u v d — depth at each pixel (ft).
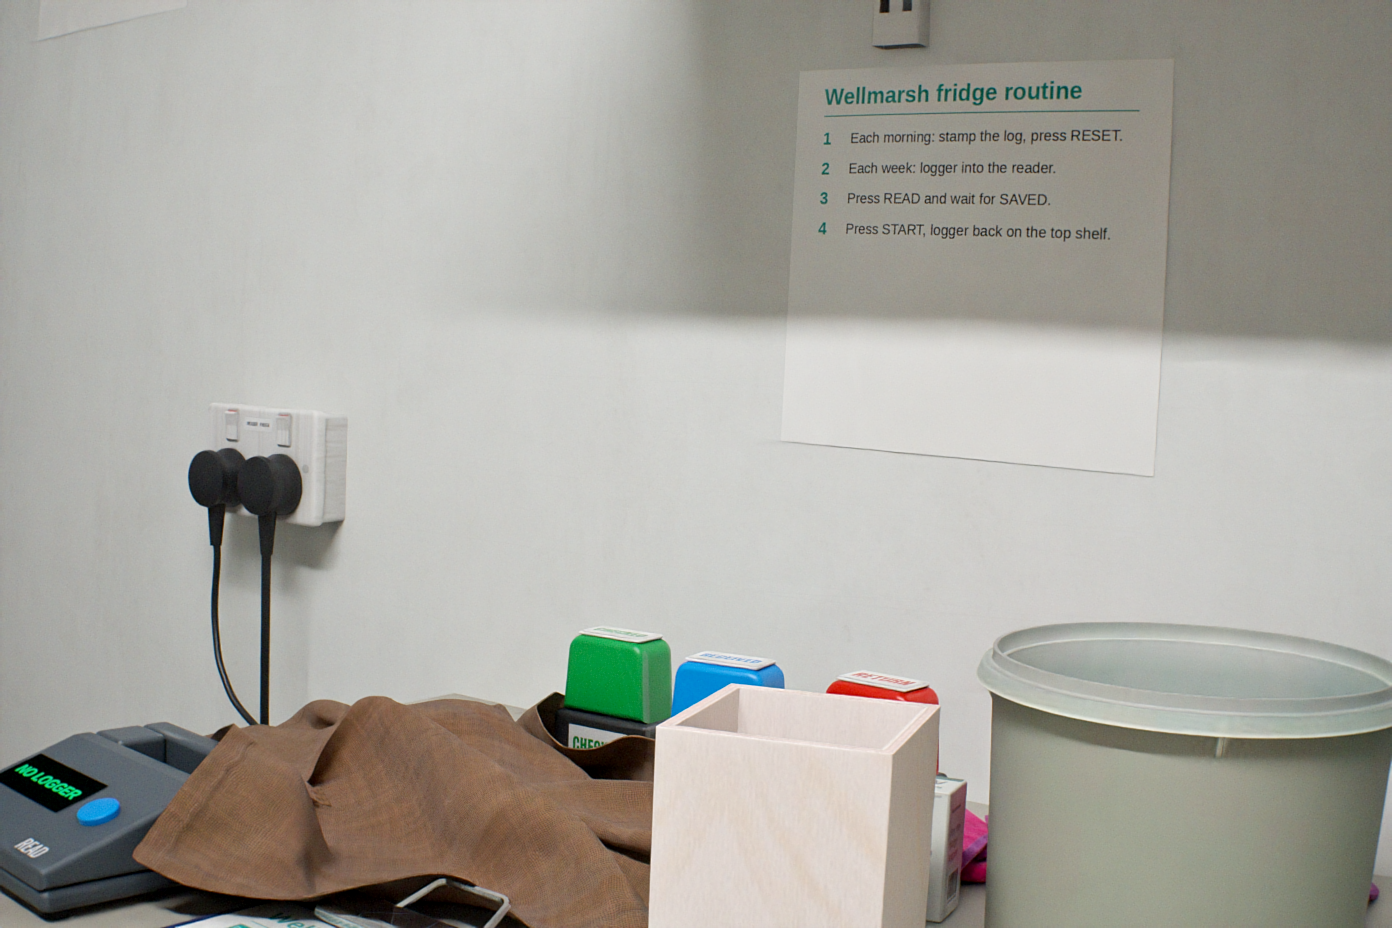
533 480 3.262
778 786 1.748
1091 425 2.590
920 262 2.750
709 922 1.782
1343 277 2.348
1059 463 2.624
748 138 2.946
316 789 2.499
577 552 3.203
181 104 3.887
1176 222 2.497
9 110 4.353
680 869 1.790
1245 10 2.414
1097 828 1.823
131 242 4.014
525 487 3.275
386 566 3.510
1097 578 2.594
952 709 2.749
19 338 4.331
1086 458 2.597
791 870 1.748
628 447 3.124
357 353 3.541
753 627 2.975
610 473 3.150
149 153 3.965
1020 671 1.917
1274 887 1.774
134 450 4.026
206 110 3.830
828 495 2.876
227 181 3.786
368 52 3.501
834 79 2.838
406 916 1.948
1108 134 2.551
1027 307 2.642
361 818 2.434
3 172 4.372
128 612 4.065
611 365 3.141
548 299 3.226
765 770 1.752
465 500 3.369
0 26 4.385
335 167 3.568
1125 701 1.793
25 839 1.999
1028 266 2.637
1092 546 2.597
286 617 3.705
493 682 3.342
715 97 2.984
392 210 3.468
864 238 2.811
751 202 2.947
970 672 2.728
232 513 3.657
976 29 2.680
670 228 3.052
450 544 3.398
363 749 2.577
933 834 2.121
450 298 3.377
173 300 3.916
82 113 4.138
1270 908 1.776
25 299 4.310
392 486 3.491
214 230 3.818
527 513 3.274
